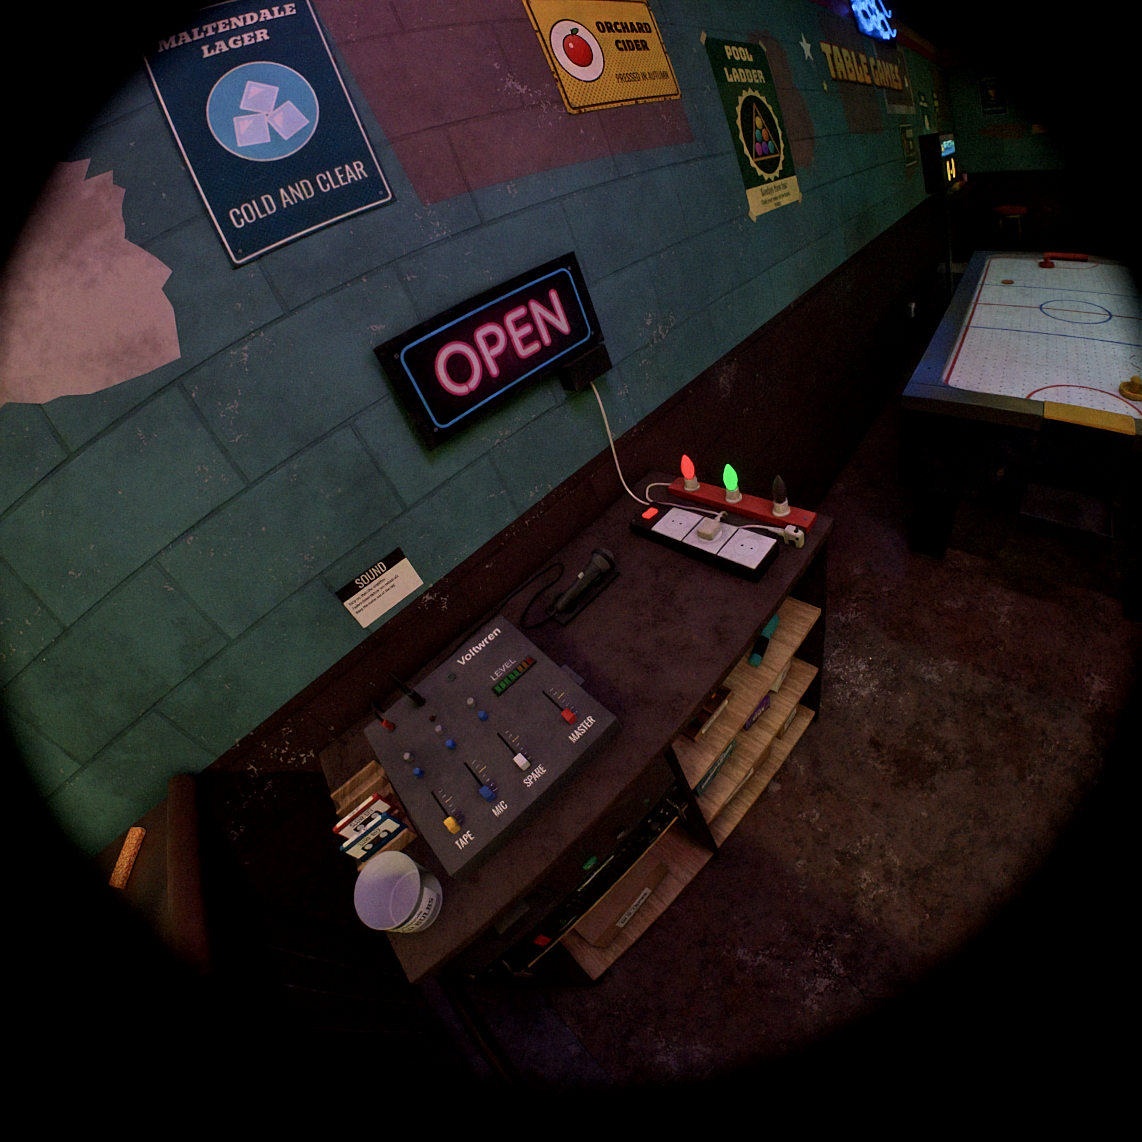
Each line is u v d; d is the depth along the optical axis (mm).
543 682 728
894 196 2168
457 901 516
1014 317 1394
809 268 1593
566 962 867
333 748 820
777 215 1385
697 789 961
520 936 579
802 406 1768
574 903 650
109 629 541
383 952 1003
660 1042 732
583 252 946
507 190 801
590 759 639
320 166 592
